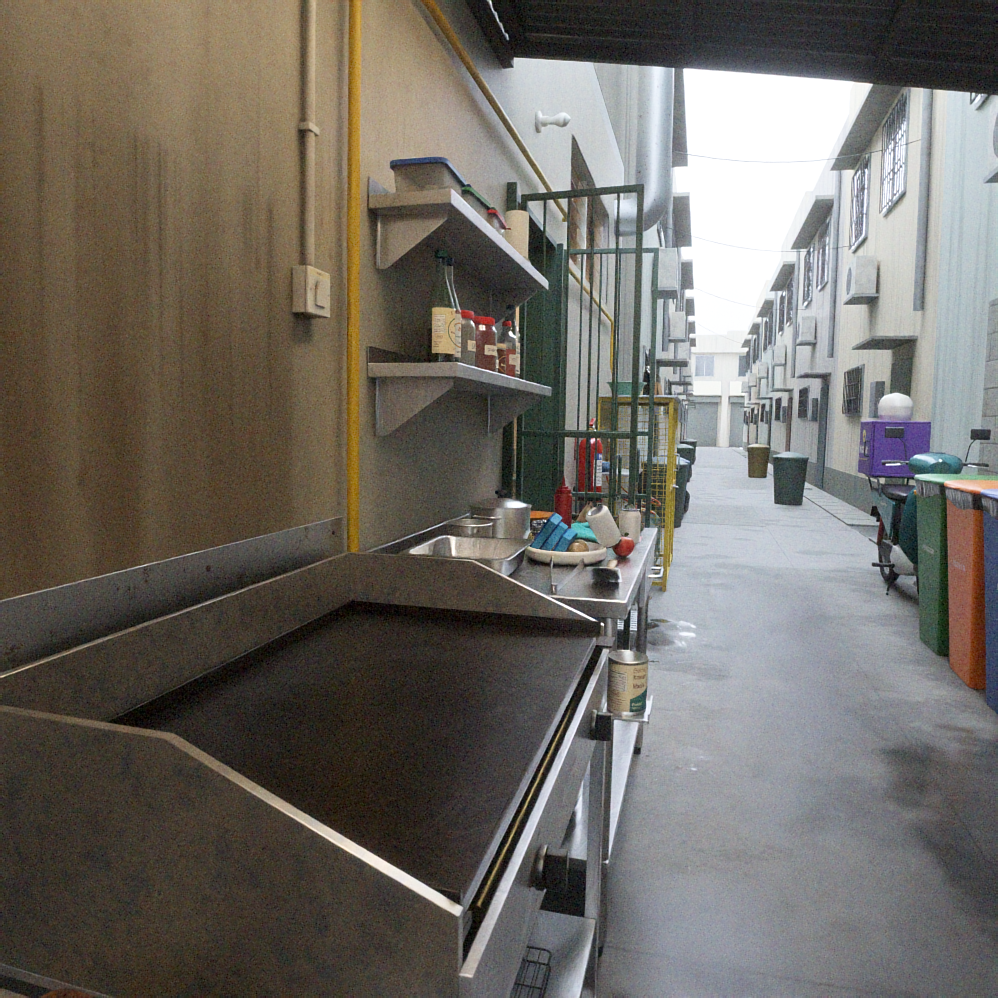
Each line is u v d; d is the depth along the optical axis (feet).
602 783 4.802
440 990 1.943
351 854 1.976
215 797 2.075
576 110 14.027
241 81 3.998
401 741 3.084
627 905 6.158
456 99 7.407
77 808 2.215
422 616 5.057
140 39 3.262
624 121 21.905
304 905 2.030
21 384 2.760
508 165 9.433
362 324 5.588
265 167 4.264
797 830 7.346
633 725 7.972
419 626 4.849
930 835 7.240
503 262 7.375
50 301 2.884
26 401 2.785
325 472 5.130
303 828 2.008
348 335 5.196
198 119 3.676
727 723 10.055
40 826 2.262
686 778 8.451
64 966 2.292
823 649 13.505
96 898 2.229
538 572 6.124
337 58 5.017
